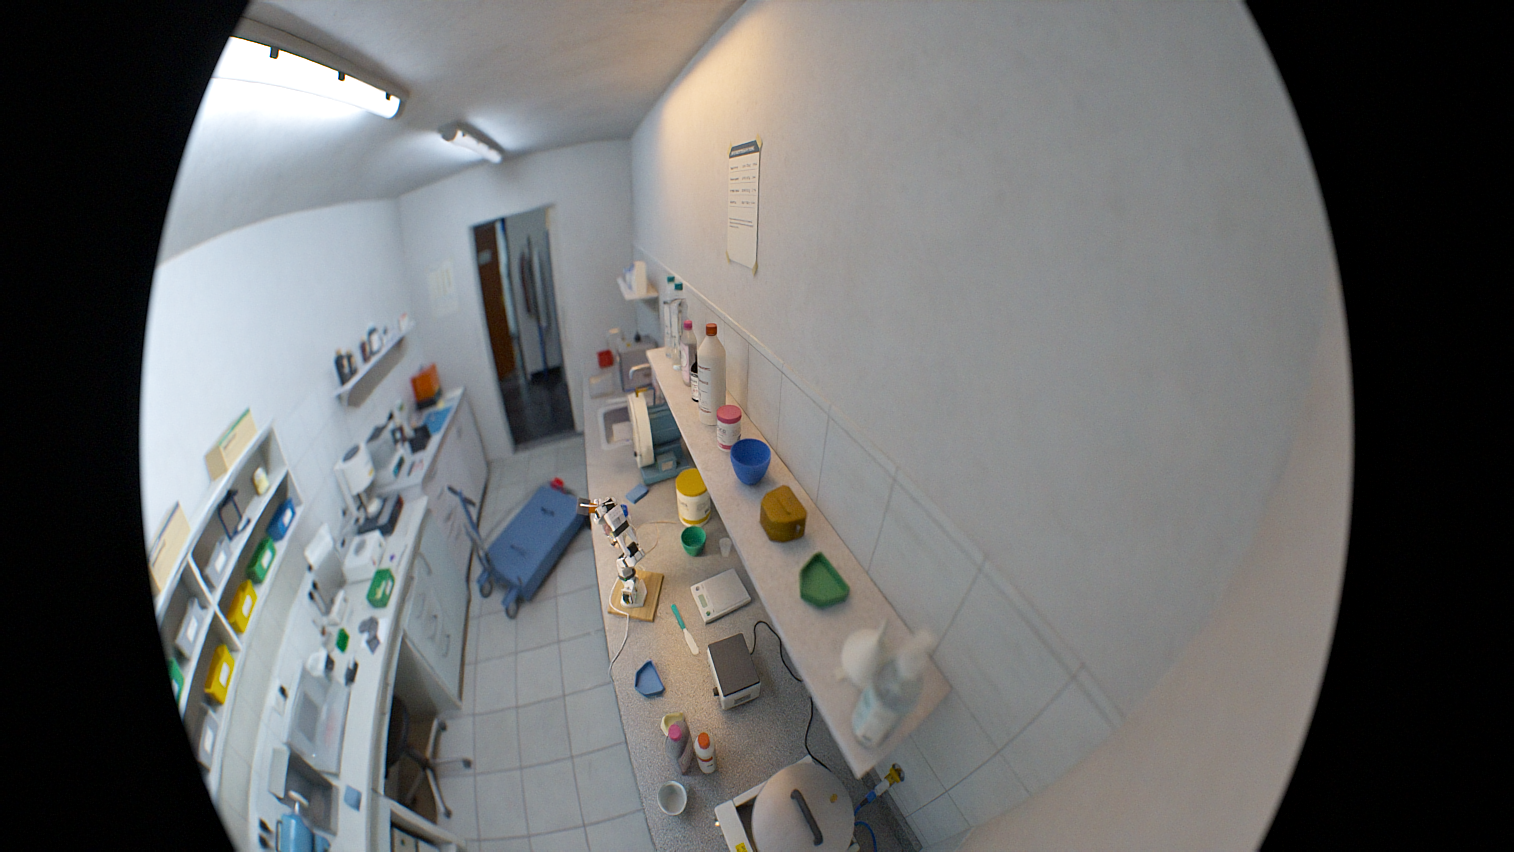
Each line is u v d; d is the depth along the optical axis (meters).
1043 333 0.296
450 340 2.522
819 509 0.814
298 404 0.730
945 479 0.473
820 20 0.466
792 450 0.891
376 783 0.472
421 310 2.248
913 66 0.346
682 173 1.376
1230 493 0.088
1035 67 0.197
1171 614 0.149
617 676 0.952
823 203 0.614
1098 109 0.152
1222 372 0.093
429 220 1.987
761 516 0.759
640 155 2.247
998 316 0.349
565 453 3.365
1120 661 0.207
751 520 0.783
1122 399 0.213
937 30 0.287
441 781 1.003
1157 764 0.081
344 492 1.056
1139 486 0.200
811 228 0.666
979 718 0.414
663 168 1.667
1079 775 0.207
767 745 0.830
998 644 0.386
